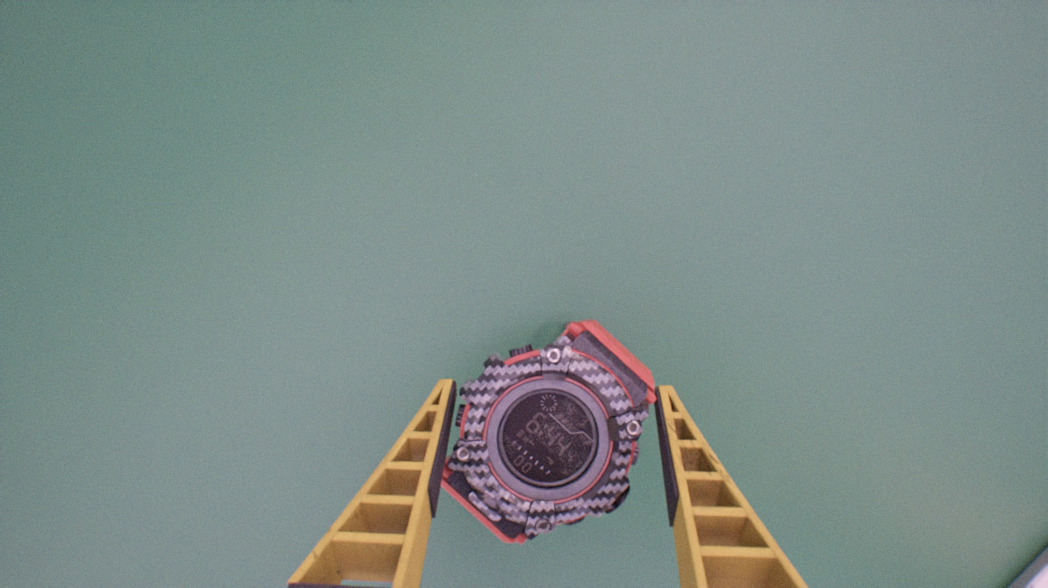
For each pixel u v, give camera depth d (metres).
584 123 0.257
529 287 0.257
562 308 0.258
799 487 0.260
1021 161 0.259
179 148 0.255
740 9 0.257
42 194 0.255
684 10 0.257
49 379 0.256
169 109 0.255
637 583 0.260
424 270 0.257
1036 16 0.258
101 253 0.255
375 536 0.153
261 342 0.257
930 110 0.258
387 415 0.258
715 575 0.153
